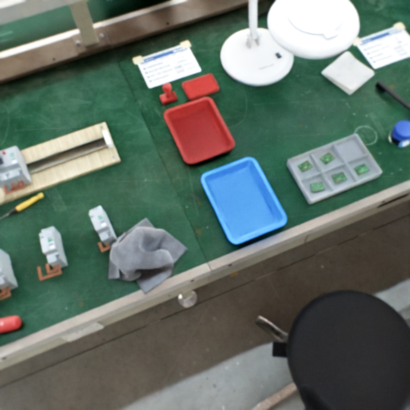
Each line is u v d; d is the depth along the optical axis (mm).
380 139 1091
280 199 1026
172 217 1010
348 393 1081
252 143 1091
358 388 1085
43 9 857
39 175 1046
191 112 1124
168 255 948
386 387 1086
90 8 1291
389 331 1142
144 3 1297
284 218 973
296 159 1059
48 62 1191
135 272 927
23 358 1038
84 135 1092
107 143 1058
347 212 1009
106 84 1173
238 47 1191
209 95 1154
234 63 1169
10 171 996
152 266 908
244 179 1044
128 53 1217
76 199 1032
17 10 837
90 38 1192
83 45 1210
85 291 941
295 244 1140
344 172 1049
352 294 1186
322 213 1010
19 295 939
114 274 952
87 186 1046
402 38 1228
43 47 1214
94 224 931
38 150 1075
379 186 1037
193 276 950
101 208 969
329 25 824
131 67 1196
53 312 923
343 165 1053
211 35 1241
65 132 1111
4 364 1017
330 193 1007
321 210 1013
